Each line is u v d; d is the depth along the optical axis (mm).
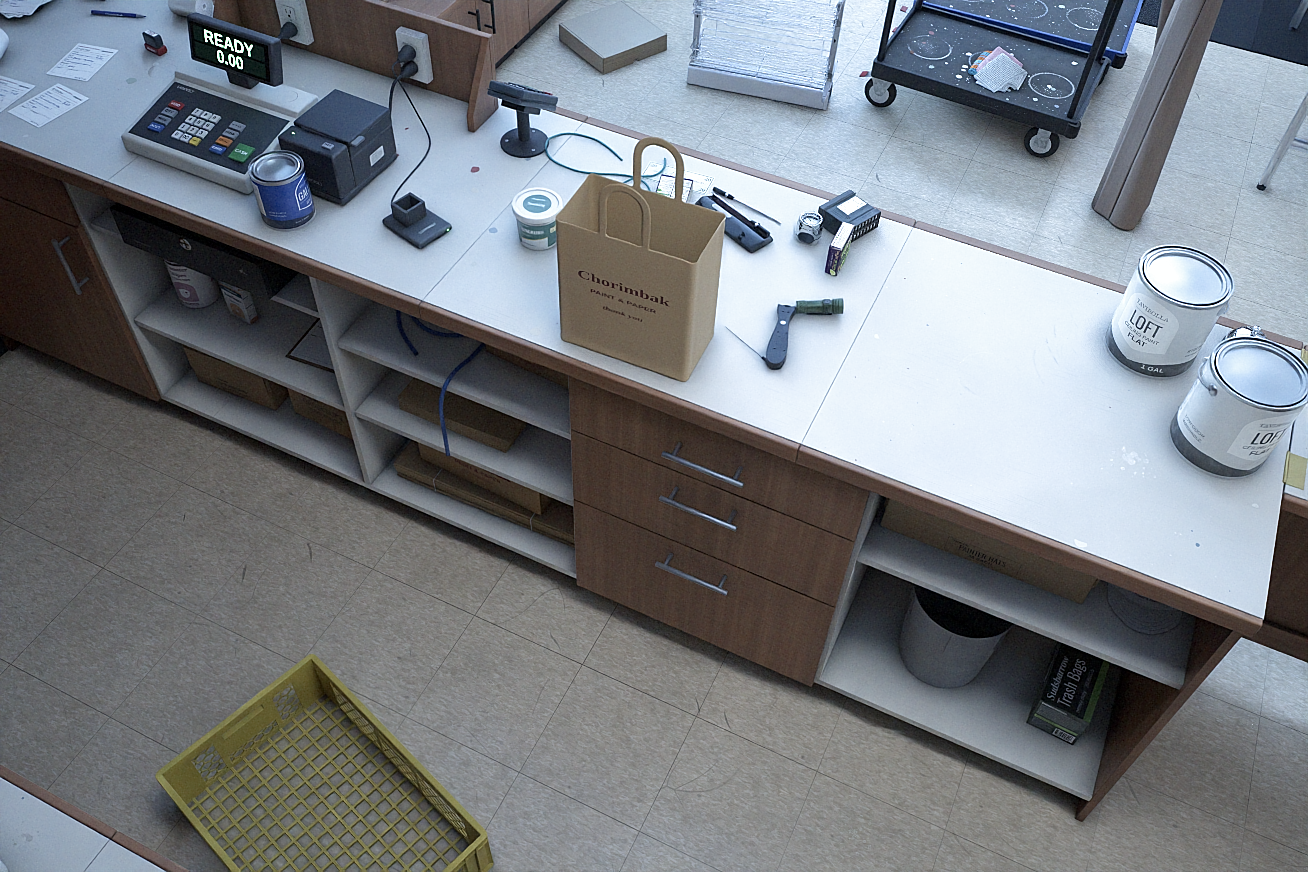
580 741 2614
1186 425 1995
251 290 2490
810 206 2447
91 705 2629
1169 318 2038
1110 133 4239
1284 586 2535
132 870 1521
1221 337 2229
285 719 2600
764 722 2660
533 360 2170
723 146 4103
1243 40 4687
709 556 2411
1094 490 1971
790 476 2098
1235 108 4375
